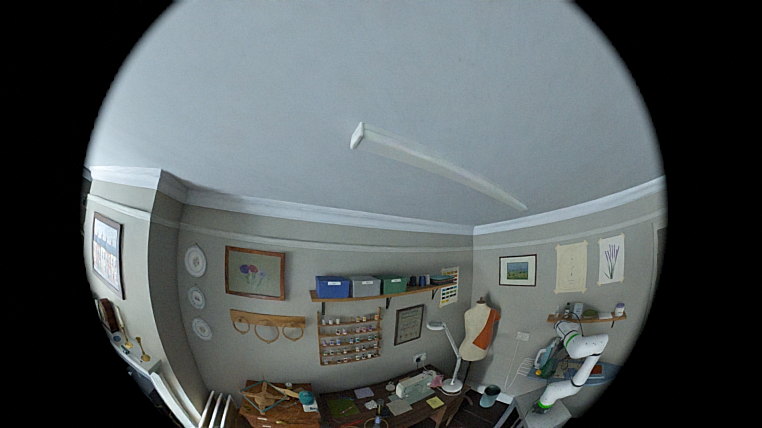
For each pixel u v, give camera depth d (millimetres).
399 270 1362
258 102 246
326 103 283
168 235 517
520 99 196
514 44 94
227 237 833
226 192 790
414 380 835
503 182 585
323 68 200
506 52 116
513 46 99
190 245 681
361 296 971
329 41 149
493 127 302
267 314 850
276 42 129
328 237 1168
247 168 530
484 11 65
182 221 669
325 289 888
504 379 832
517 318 1095
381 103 287
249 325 729
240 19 61
